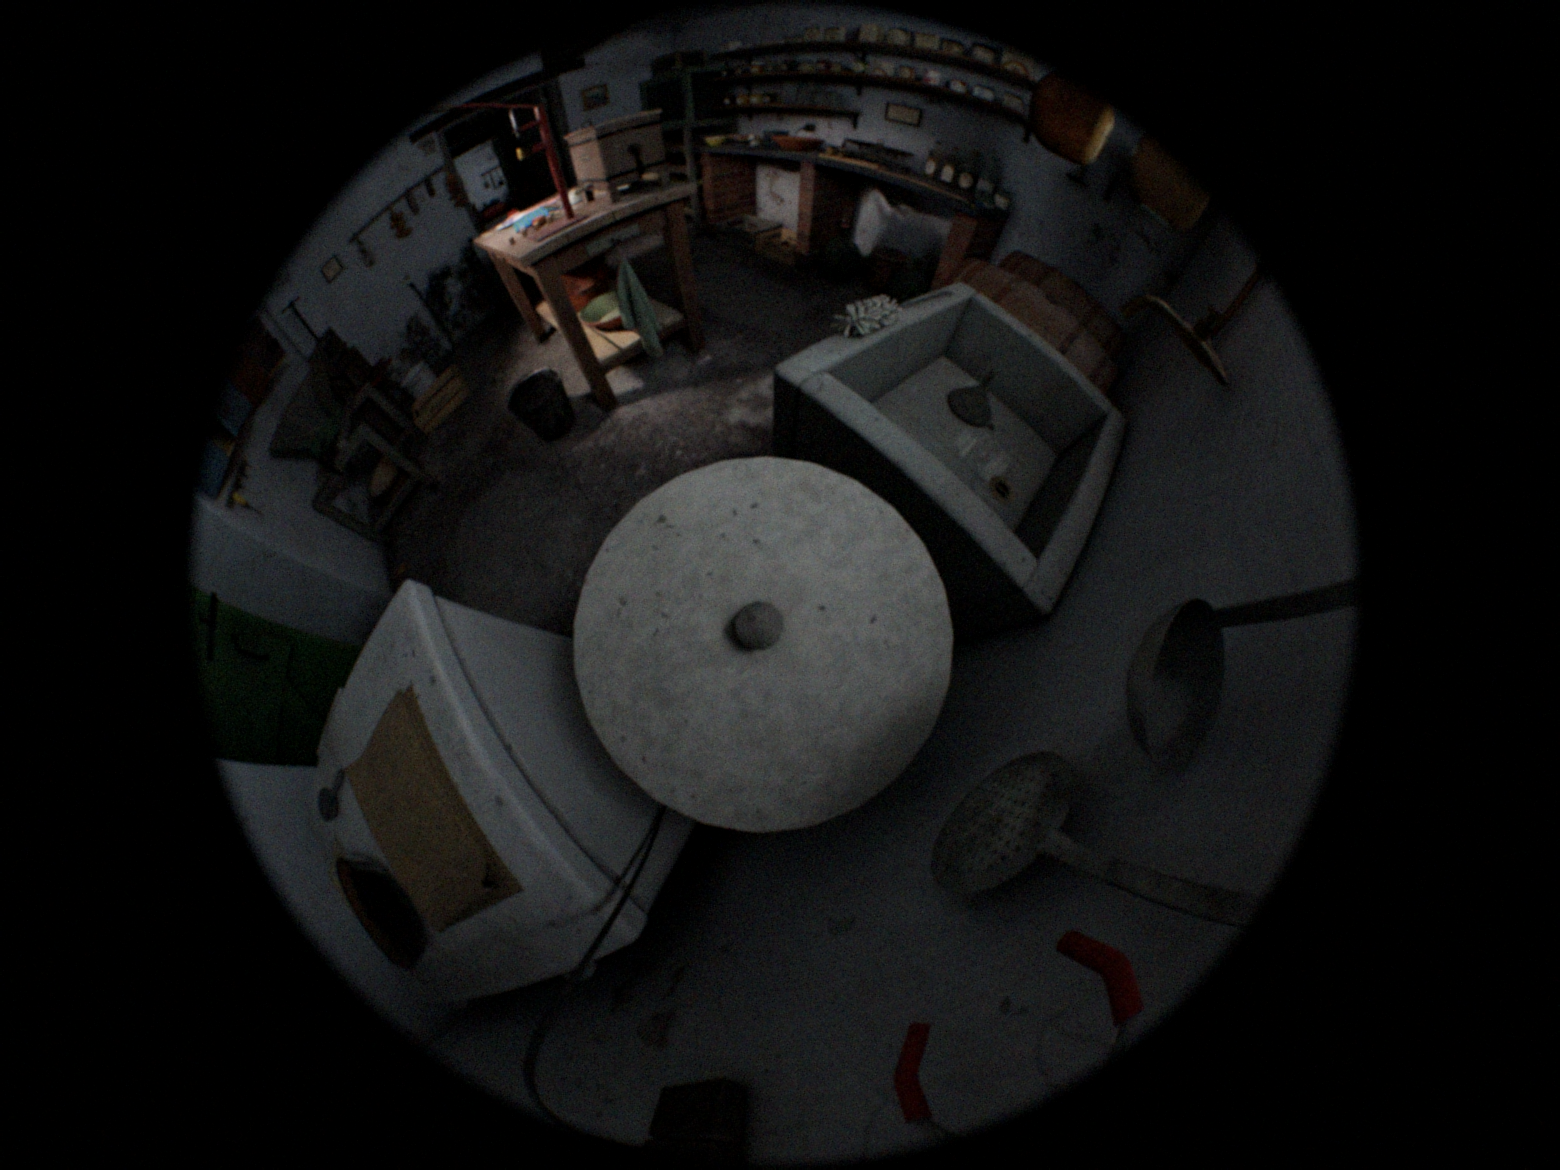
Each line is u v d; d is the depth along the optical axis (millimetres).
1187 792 73
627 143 441
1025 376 599
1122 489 379
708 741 281
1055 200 587
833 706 288
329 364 579
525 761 327
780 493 346
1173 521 215
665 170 618
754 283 1683
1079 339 570
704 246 1862
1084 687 225
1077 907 83
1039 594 371
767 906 311
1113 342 677
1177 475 235
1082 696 220
